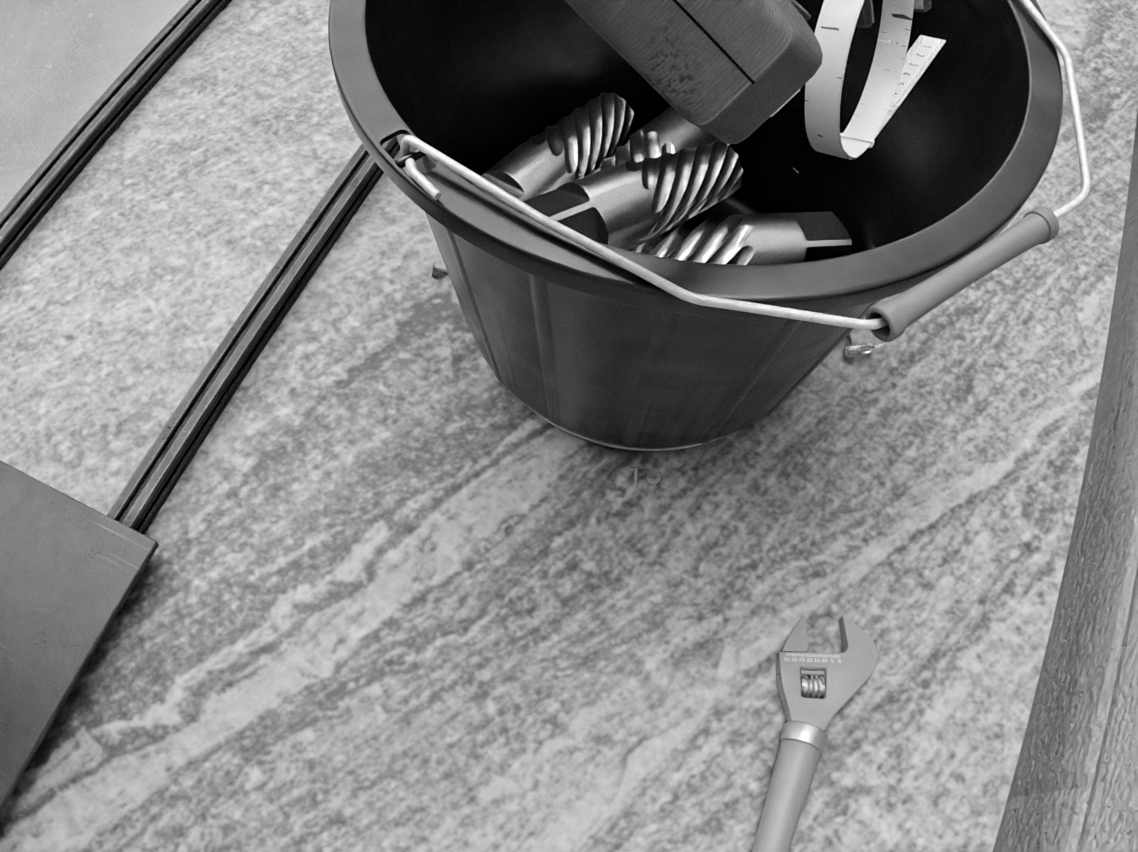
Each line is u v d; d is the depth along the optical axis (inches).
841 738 20.49
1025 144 14.40
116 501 22.11
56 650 20.30
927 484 23.11
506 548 22.46
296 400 24.16
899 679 21.03
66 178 27.11
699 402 19.15
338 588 22.04
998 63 16.30
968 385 24.32
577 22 22.16
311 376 24.46
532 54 22.33
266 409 24.05
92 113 27.61
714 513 22.82
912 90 19.24
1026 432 23.72
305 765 20.29
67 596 20.85
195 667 21.21
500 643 21.48
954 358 24.67
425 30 18.83
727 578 22.12
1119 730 18.62
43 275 25.95
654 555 22.37
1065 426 23.80
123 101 28.01
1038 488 23.04
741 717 20.73
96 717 20.68
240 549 22.44
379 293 25.54
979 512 22.78
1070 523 22.62
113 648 21.38
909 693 20.89
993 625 21.54
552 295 15.80
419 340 24.90
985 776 20.04
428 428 23.81
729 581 22.09
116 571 21.12
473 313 20.16
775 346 16.50
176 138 28.10
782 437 23.68
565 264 13.30
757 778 20.14
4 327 25.20
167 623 21.65
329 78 29.09
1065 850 18.62
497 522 22.74
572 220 19.15
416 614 21.78
